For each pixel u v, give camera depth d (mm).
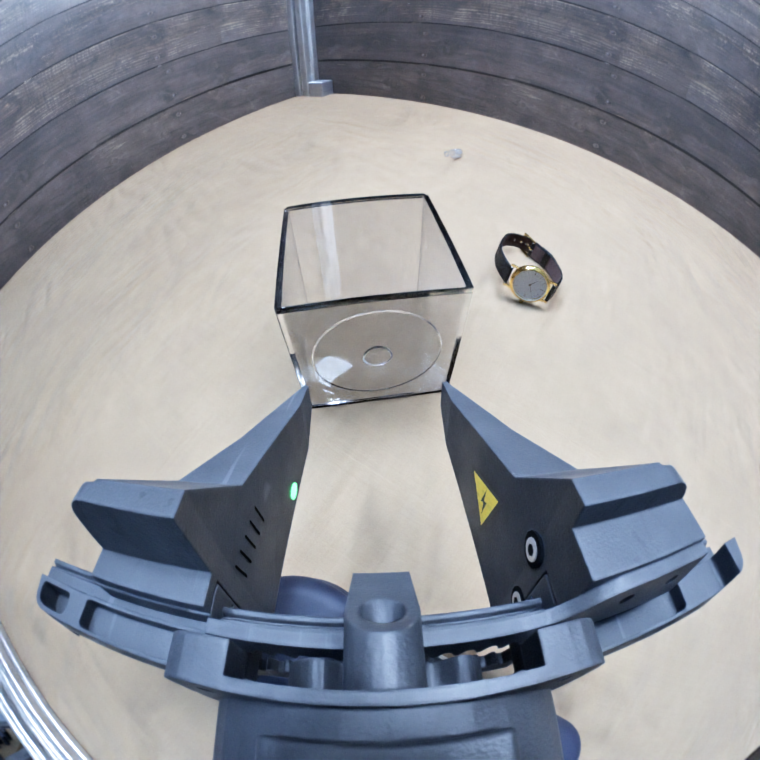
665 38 196
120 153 387
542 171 368
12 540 133
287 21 450
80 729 69
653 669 100
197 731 93
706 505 147
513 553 73
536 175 359
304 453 115
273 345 217
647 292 248
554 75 372
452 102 514
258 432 94
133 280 264
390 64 500
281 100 595
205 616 51
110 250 300
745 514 137
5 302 279
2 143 186
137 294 253
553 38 316
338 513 162
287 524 100
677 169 356
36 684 77
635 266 267
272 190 333
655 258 278
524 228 288
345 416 190
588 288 246
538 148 420
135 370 210
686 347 215
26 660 85
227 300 241
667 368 204
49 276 292
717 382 196
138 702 96
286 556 150
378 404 194
